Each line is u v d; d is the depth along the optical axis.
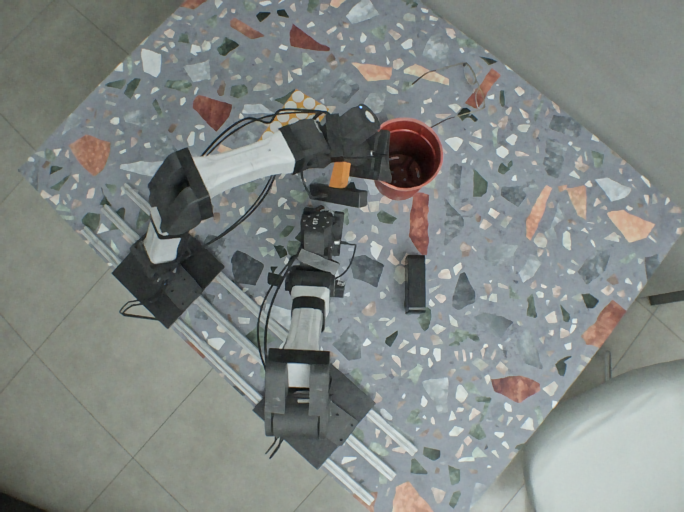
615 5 1.015
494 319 1.186
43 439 1.937
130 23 2.264
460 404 1.152
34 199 2.118
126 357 1.994
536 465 1.358
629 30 1.040
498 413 1.147
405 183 1.240
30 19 2.283
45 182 1.261
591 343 1.172
